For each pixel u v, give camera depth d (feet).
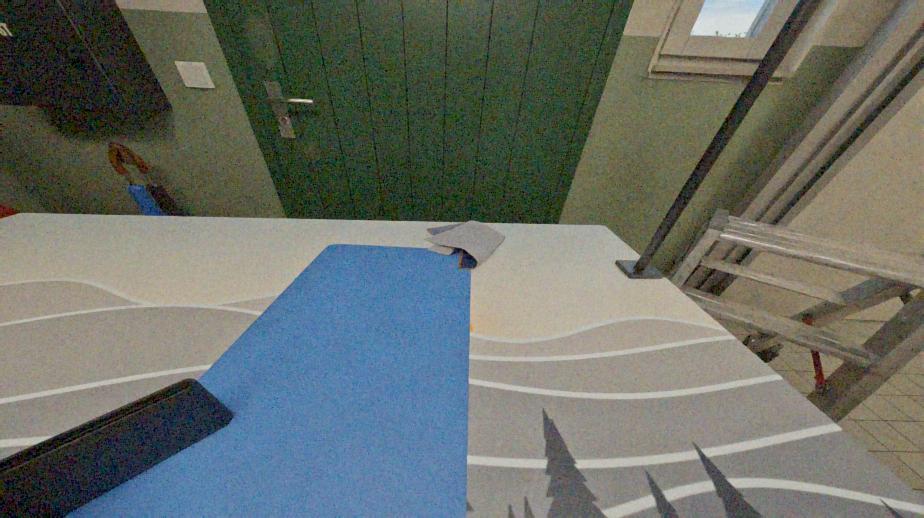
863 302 2.538
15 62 2.462
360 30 2.667
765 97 3.023
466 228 2.250
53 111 3.154
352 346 1.203
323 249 1.904
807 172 3.283
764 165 3.483
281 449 0.854
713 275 4.351
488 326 1.352
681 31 2.829
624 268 1.810
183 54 2.811
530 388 1.075
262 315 1.341
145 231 2.038
